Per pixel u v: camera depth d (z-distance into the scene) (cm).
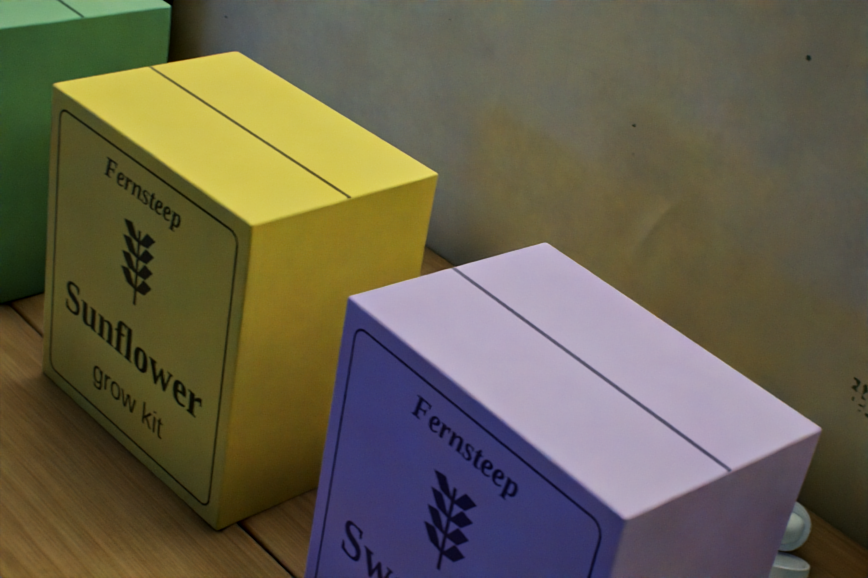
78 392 69.4
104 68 73.2
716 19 70.1
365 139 64.5
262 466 63.8
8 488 63.9
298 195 59.0
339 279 61.5
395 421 52.5
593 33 75.8
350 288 62.3
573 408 49.2
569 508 46.4
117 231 63.3
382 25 87.6
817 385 70.9
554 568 47.6
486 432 48.7
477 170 84.6
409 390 51.4
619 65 75.1
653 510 45.5
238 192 58.3
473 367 50.4
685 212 74.2
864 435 69.6
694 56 71.5
